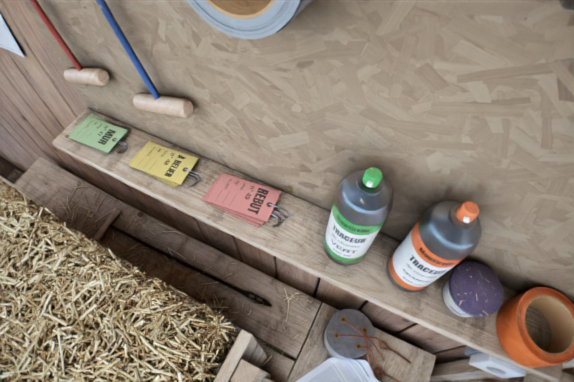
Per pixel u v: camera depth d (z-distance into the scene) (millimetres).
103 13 362
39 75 698
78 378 480
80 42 476
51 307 553
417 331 885
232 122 463
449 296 432
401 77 286
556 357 365
